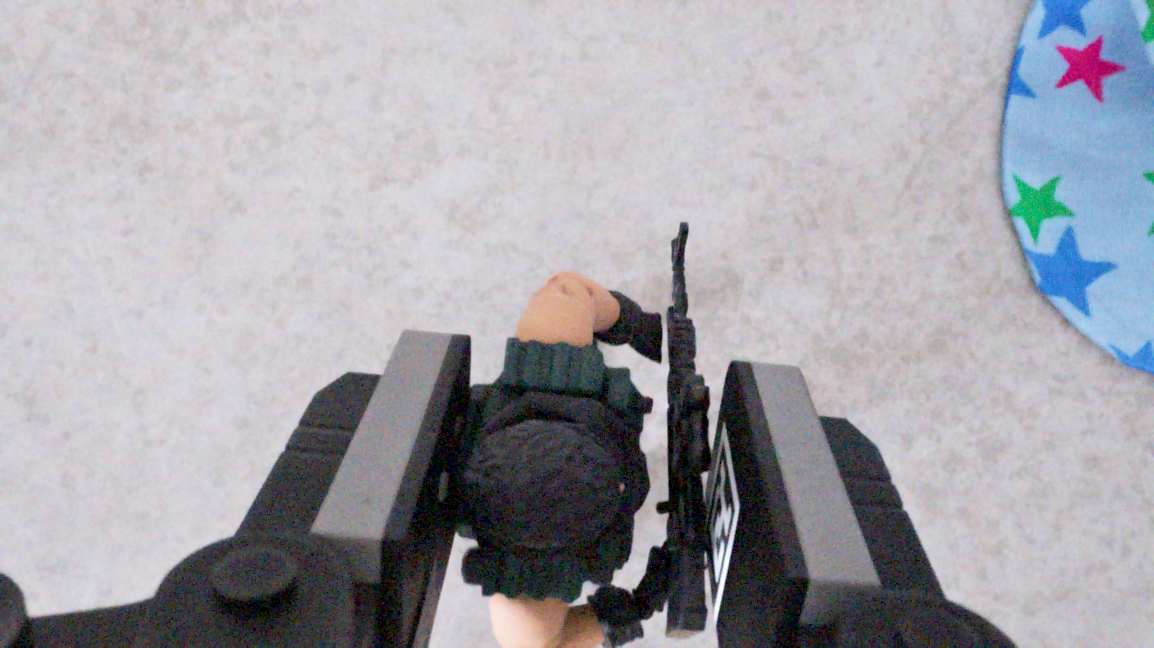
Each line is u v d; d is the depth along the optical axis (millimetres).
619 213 183
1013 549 180
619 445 91
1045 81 186
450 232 181
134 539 174
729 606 89
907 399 182
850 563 70
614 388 91
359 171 182
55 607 172
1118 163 179
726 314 182
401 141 183
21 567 172
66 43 182
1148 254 177
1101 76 186
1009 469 182
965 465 181
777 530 73
